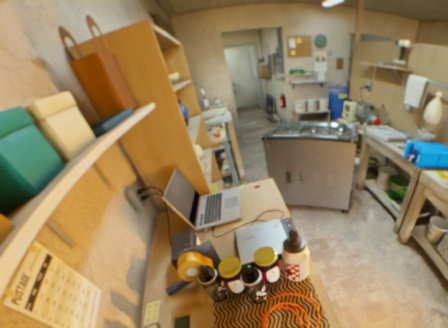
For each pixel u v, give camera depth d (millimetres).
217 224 903
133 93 518
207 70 2437
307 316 679
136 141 687
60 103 199
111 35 323
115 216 643
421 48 1174
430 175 1364
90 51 329
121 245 670
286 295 724
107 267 571
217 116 2144
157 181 903
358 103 2087
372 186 2444
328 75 3113
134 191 739
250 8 1769
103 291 534
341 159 1718
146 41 389
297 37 2341
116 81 385
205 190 1076
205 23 1775
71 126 238
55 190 185
